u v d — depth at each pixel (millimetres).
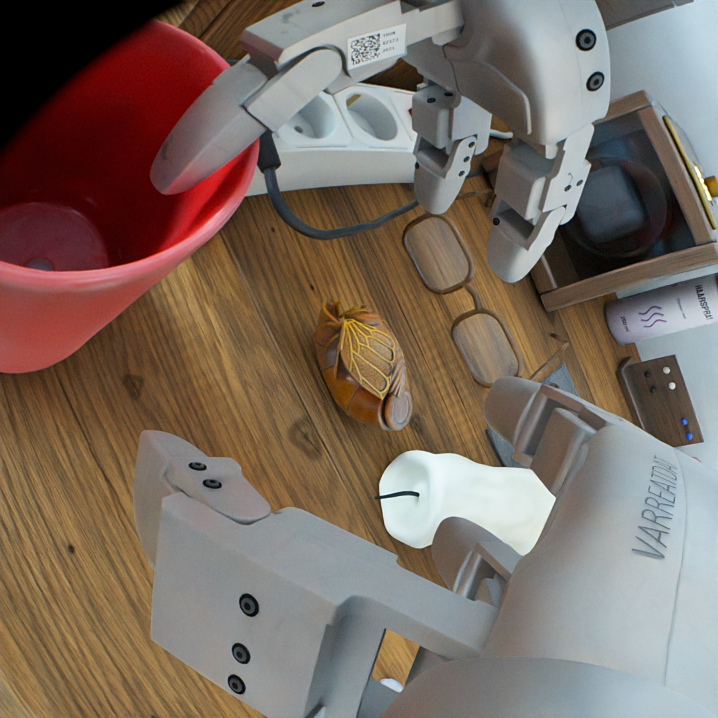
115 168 131
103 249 156
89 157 123
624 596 65
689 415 552
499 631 67
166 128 121
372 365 228
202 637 81
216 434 209
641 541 72
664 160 310
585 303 509
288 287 240
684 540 73
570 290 406
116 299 104
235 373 217
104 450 169
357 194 278
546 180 167
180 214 133
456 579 196
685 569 69
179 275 193
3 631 134
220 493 87
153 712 177
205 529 75
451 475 258
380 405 243
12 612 137
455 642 75
